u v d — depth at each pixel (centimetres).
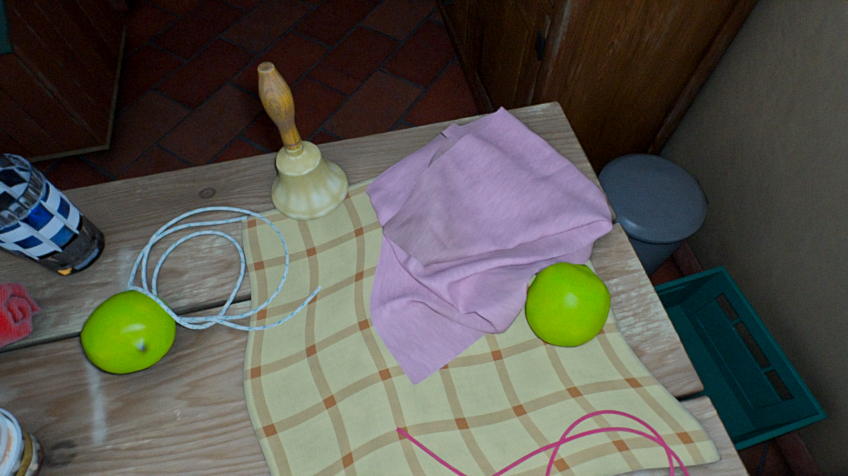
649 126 125.9
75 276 46.2
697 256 131.5
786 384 103.3
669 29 97.9
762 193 105.4
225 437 38.7
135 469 37.6
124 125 172.2
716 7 95.7
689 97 117.1
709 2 94.2
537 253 44.8
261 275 45.9
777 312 108.0
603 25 93.1
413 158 52.3
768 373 114.4
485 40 137.7
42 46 136.5
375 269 46.0
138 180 52.0
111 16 182.5
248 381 40.8
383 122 171.0
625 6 90.4
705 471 36.9
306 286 45.2
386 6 204.9
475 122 55.4
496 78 134.7
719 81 111.1
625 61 103.0
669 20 95.8
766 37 96.6
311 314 43.8
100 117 159.8
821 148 89.8
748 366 113.7
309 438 38.4
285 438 38.4
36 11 137.0
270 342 42.5
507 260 43.4
